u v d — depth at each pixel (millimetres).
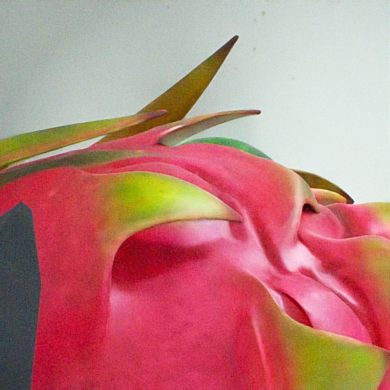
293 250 141
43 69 389
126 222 127
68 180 136
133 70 397
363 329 139
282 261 139
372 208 159
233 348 129
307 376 127
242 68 406
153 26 395
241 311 130
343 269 142
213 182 145
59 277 128
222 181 145
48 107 392
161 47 397
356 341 129
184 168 146
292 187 146
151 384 127
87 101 395
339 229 153
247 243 138
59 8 386
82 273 127
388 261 142
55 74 391
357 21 412
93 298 125
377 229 156
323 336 127
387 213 158
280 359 129
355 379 129
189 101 181
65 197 134
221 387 128
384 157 426
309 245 142
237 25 402
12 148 146
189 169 146
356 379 129
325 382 128
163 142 165
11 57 386
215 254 135
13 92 388
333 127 418
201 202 131
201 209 131
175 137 167
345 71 415
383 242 143
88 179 133
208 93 405
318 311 133
